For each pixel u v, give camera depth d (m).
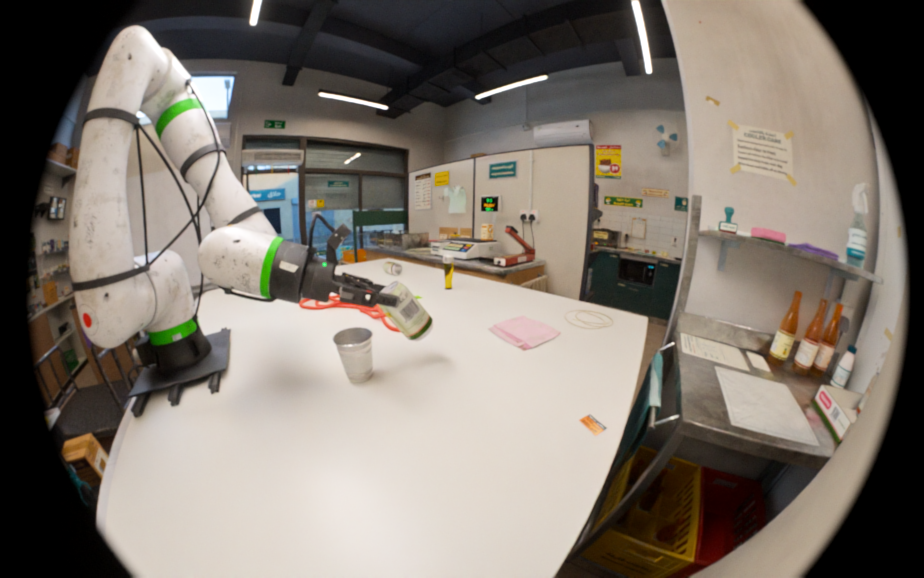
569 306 0.828
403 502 0.198
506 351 0.537
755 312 0.421
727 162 0.404
